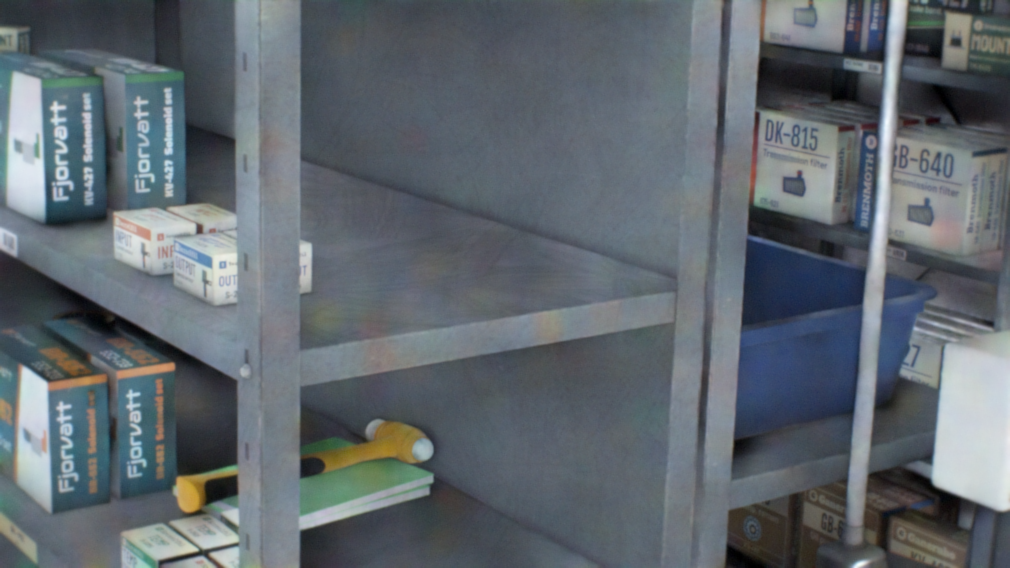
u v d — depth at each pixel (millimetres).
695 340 1584
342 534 1812
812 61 3979
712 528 1651
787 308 2062
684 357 1580
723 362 1612
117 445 1873
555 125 1730
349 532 1818
